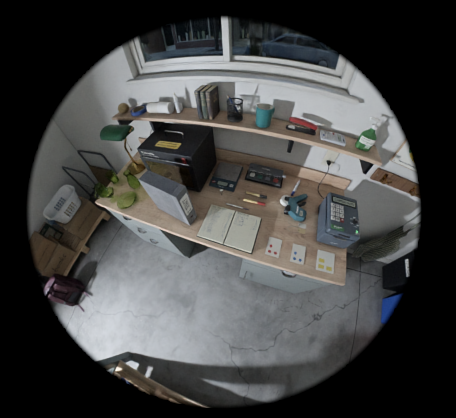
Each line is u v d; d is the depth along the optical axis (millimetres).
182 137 862
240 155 1081
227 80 677
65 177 1796
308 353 1168
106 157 1742
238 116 759
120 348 1241
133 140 1331
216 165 1146
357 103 541
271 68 635
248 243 821
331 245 798
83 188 2075
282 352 1201
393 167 710
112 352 1214
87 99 1037
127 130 880
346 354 1104
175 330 1349
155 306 1467
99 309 1436
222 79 678
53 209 1501
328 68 562
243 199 964
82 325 1332
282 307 1411
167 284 1580
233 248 824
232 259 1688
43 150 1404
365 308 1298
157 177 746
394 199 865
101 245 1833
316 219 884
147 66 786
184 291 1540
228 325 1361
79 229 1658
